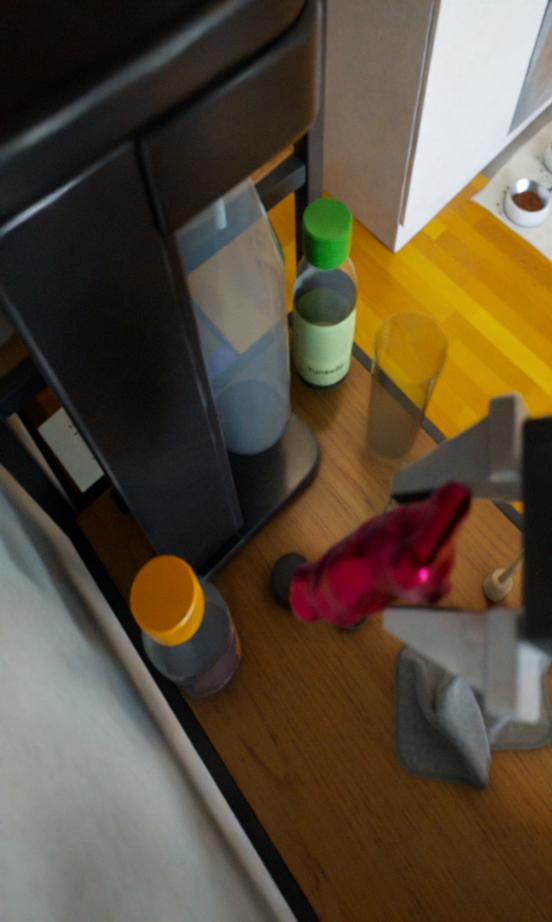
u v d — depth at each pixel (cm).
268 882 56.8
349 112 159.2
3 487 52.4
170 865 29.3
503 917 43.8
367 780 47.9
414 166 150.7
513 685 18.1
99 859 21.4
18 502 55.2
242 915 37.6
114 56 19.6
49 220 21.5
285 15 23.0
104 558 56.5
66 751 25.2
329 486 58.7
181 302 29.6
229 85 23.2
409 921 44.0
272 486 56.5
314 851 46.0
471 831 46.2
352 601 22.3
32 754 21.5
